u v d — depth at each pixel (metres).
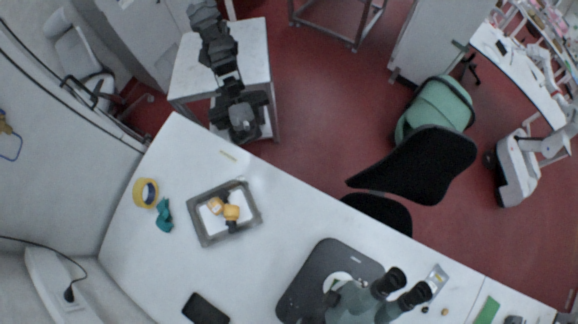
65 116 0.358
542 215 1.264
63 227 0.438
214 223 0.661
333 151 1.517
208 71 0.889
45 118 0.291
